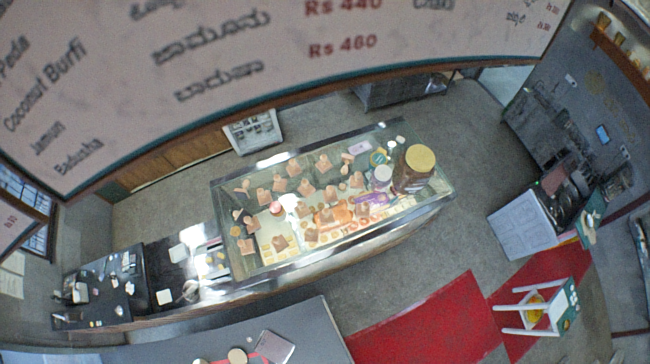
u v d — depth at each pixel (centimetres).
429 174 99.3
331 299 206.8
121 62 13.2
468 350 172.1
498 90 363.9
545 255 212.5
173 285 131.0
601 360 102.5
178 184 265.8
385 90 278.0
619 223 143.9
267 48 20.2
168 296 126.2
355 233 110.6
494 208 247.8
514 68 421.1
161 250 142.5
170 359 104.8
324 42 22.1
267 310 200.6
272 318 125.8
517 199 184.7
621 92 103.1
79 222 168.4
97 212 209.5
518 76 403.6
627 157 118.9
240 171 124.1
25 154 10.2
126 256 132.5
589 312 157.4
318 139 295.0
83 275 119.1
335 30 21.2
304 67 24.2
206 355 110.3
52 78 8.6
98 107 14.9
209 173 273.0
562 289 113.7
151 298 123.7
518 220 189.7
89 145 17.2
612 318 129.3
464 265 217.6
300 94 26.9
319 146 131.4
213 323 190.5
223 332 119.4
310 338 120.3
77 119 13.9
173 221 241.9
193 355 109.1
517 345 164.2
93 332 120.7
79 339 96.6
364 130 137.0
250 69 21.6
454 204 251.7
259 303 203.6
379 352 180.1
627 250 124.9
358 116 314.2
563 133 204.3
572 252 208.3
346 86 28.6
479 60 32.9
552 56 192.6
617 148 135.0
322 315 127.3
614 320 123.0
